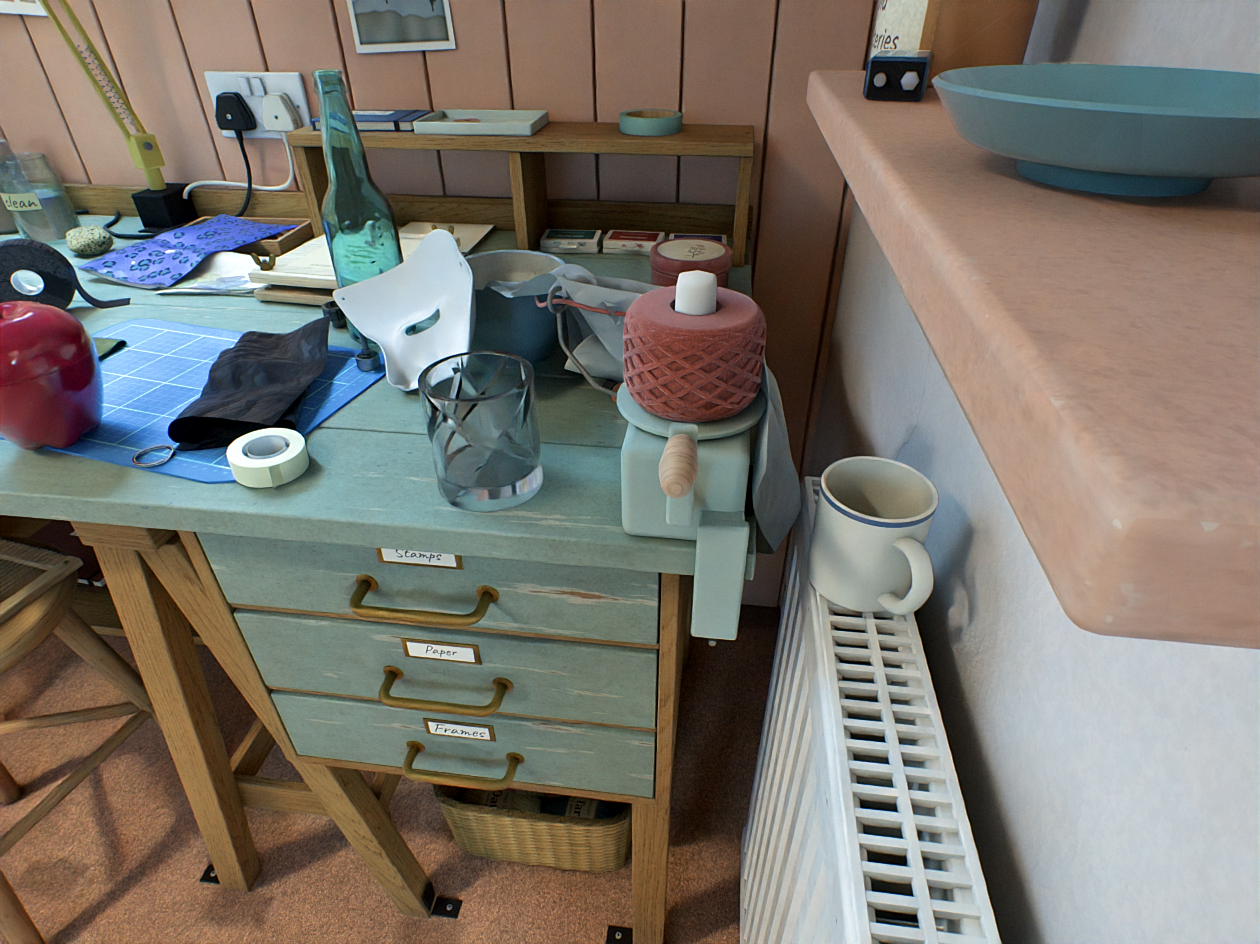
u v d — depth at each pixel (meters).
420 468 0.561
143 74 1.065
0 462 0.569
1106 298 0.127
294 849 1.098
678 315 0.438
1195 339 0.112
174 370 0.699
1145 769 0.280
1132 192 0.188
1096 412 0.093
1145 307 0.123
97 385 0.578
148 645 0.725
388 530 0.507
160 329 0.782
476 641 0.611
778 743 0.643
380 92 1.037
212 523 0.526
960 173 0.210
